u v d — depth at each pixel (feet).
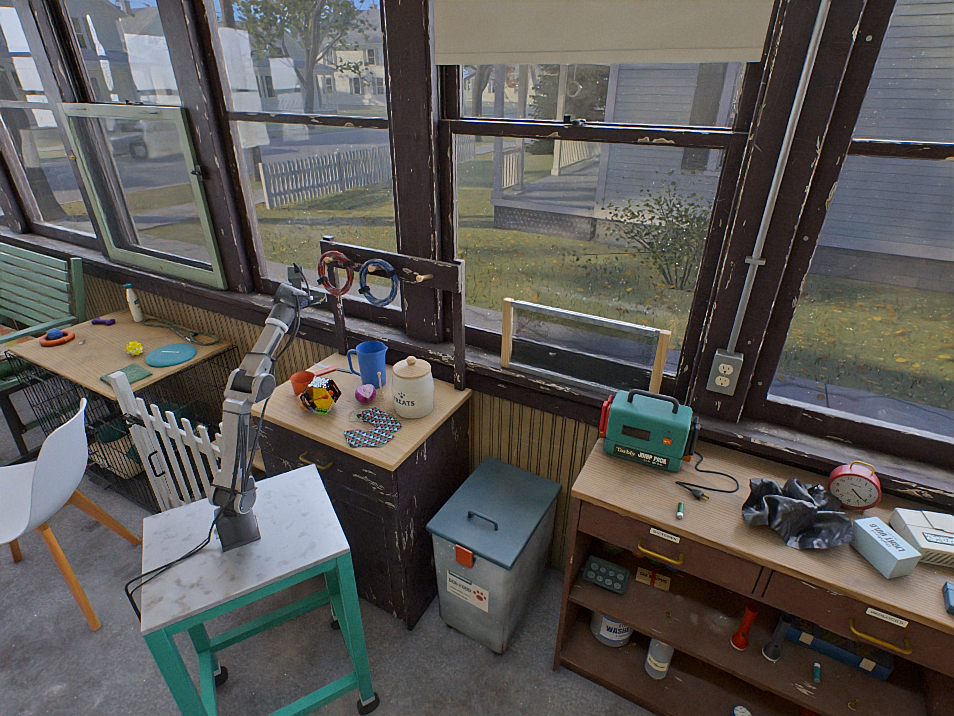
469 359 5.926
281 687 5.558
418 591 6.046
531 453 6.280
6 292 10.096
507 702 5.439
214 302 8.106
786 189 3.880
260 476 8.518
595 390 5.322
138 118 7.109
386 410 5.567
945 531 3.805
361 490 5.253
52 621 6.216
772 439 4.629
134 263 8.755
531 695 5.503
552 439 6.015
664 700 5.193
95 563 6.965
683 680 5.368
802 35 3.472
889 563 3.602
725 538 3.947
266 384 4.070
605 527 4.456
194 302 8.386
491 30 4.473
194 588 3.823
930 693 4.185
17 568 6.885
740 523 4.083
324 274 5.945
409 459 5.110
